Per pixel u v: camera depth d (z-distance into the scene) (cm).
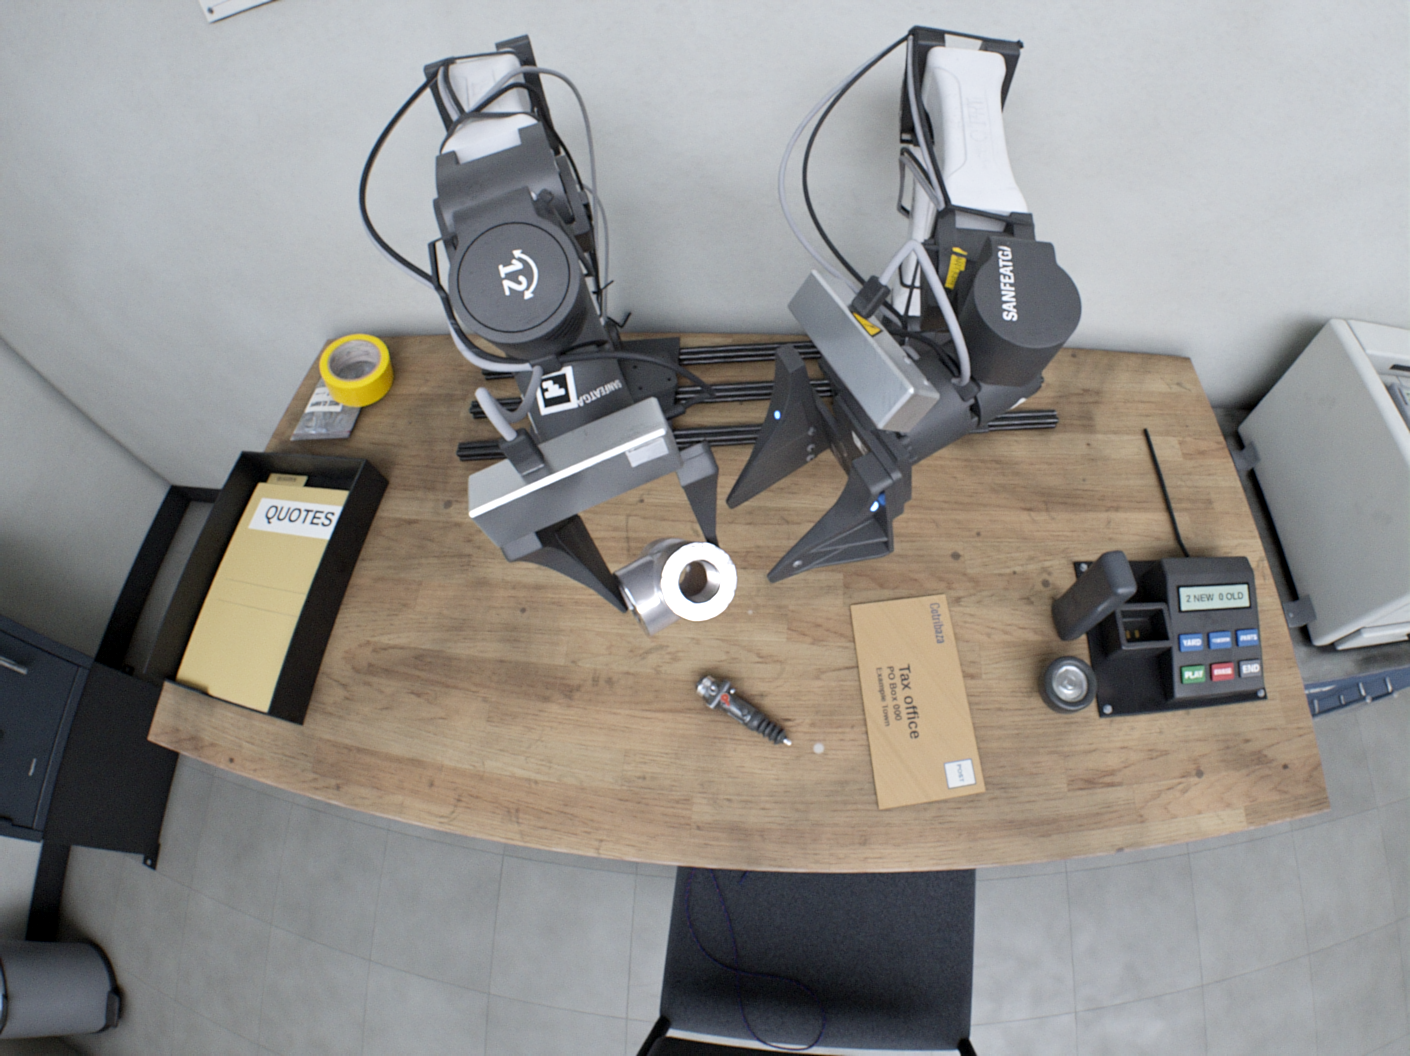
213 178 59.1
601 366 30.8
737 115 62.3
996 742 59.0
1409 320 84.0
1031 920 105.2
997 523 73.6
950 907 70.6
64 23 33.9
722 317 88.9
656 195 70.8
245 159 58.0
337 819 103.3
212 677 52.7
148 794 89.4
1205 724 60.0
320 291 79.3
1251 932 100.9
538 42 53.2
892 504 31.5
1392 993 87.6
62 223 57.2
